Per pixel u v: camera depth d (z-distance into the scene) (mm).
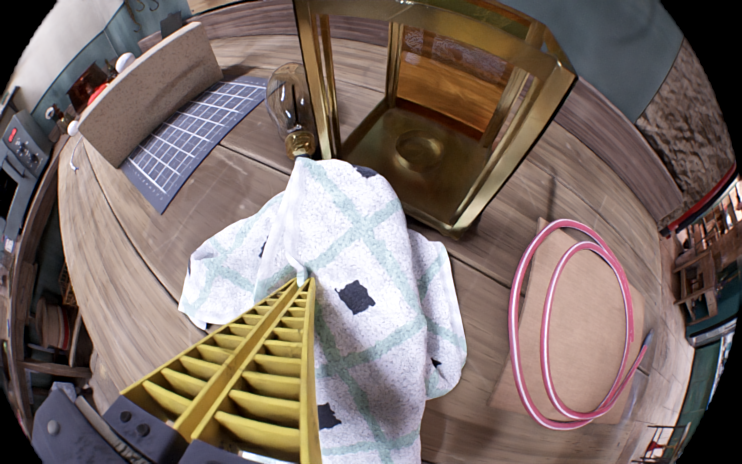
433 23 53
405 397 107
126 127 201
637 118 131
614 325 139
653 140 125
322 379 122
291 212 135
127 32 383
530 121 65
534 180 203
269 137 223
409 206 163
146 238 186
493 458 114
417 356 114
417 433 104
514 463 108
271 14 296
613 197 200
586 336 140
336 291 138
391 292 131
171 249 181
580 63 151
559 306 153
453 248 178
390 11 55
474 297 164
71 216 208
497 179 99
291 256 135
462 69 272
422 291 161
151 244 183
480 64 248
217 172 210
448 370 135
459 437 125
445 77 264
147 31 388
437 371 128
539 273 164
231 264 137
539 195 196
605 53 106
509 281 167
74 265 174
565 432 110
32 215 273
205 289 144
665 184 133
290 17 296
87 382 707
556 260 168
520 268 163
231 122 234
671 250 1005
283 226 138
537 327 149
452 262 174
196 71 234
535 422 121
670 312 764
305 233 134
